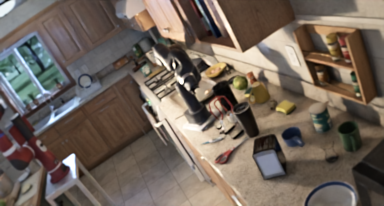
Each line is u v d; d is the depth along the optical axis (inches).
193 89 66.58
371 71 43.49
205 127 76.23
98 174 168.80
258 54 76.67
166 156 149.95
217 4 49.07
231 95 72.23
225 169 59.72
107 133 172.06
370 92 44.41
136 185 141.25
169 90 110.61
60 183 93.96
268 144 49.53
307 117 60.10
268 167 50.35
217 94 71.93
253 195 50.39
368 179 28.21
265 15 51.77
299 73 64.15
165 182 132.37
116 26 170.40
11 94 176.84
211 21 63.11
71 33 163.61
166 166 142.56
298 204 44.15
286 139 57.19
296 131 56.63
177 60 67.81
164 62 70.70
